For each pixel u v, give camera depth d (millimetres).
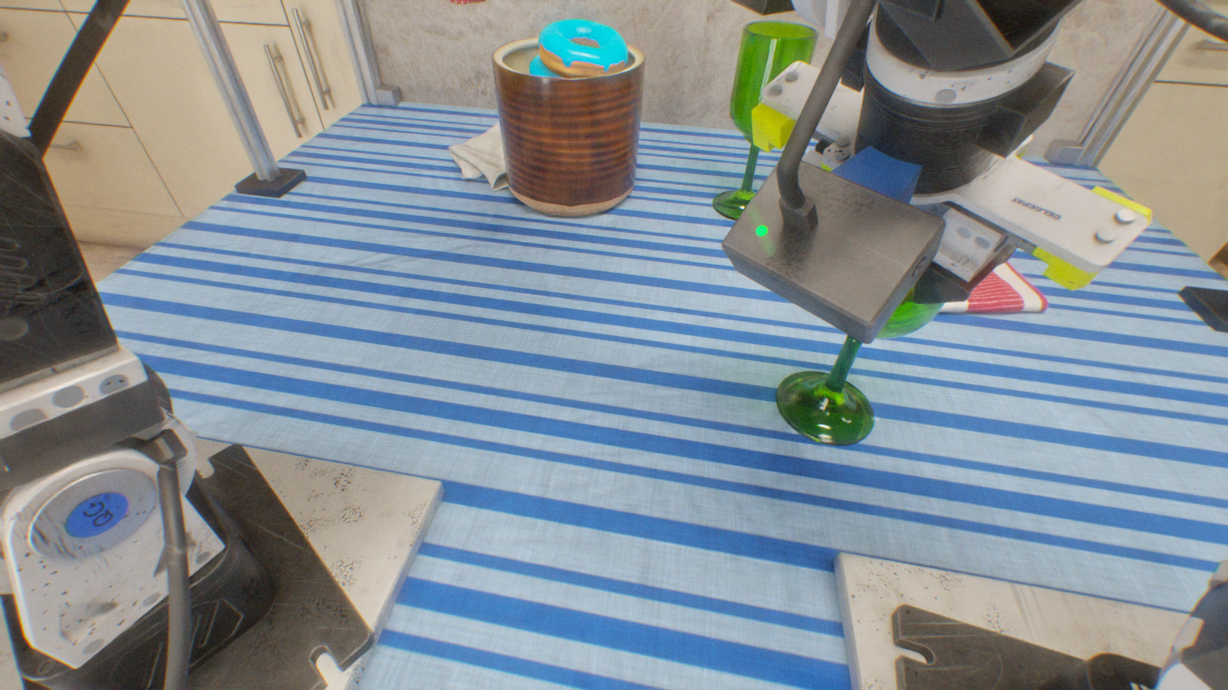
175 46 1327
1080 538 349
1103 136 752
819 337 491
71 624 220
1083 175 756
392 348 471
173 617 195
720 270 568
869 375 456
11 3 1324
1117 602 306
